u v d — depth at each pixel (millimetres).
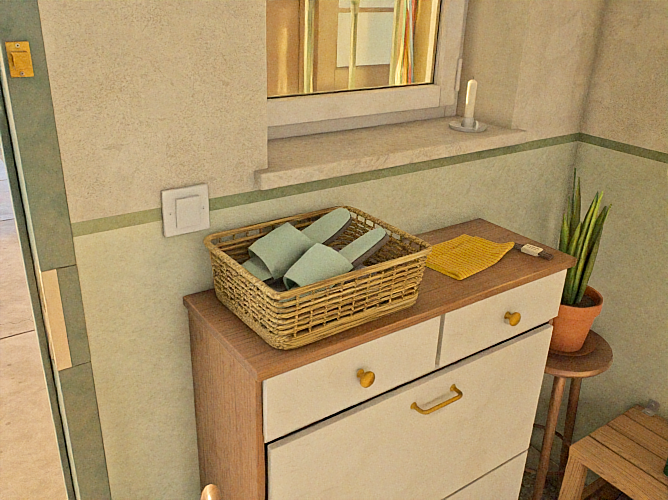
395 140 1419
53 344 1057
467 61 1631
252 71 1097
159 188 1073
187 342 1220
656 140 1570
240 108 1109
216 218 1160
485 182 1579
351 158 1269
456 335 1242
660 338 1673
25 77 891
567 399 1973
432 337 1198
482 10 1557
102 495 1226
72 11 899
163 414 1248
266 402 1004
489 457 1501
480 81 1610
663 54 1512
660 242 1617
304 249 1137
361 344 1086
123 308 1114
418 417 1266
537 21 1480
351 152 1311
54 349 1061
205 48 1033
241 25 1055
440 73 1596
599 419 1889
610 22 1603
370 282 1058
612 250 1735
